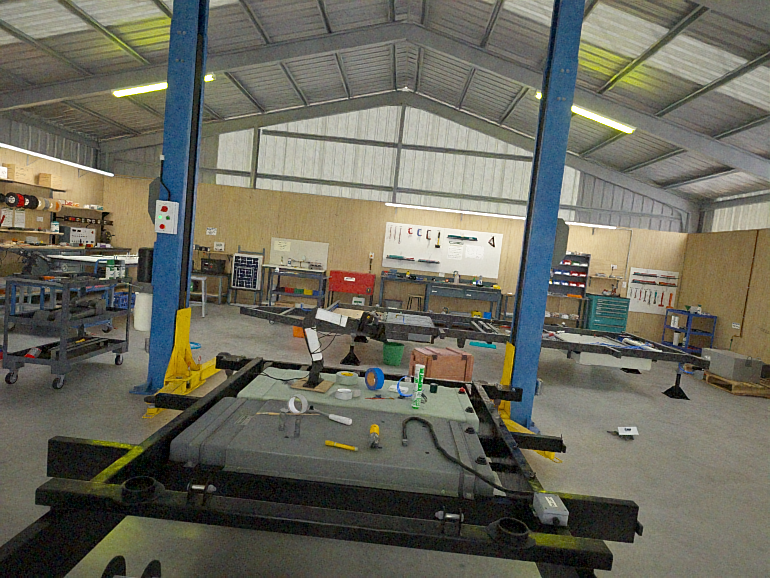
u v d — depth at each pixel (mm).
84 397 3832
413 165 10141
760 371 6602
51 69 6907
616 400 5483
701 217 9910
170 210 3933
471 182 10140
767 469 3836
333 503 1857
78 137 9528
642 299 9952
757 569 2440
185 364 4183
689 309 9540
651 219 10086
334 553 2211
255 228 10052
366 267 10061
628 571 2310
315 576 2044
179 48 3913
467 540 1331
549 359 7559
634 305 9966
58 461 1870
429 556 2263
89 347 4589
